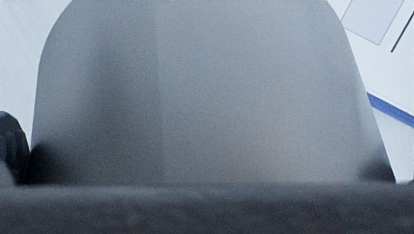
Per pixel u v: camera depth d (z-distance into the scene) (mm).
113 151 91
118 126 94
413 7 319
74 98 103
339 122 97
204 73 97
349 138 96
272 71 99
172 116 92
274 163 87
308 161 89
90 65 105
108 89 100
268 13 108
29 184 104
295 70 101
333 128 95
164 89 96
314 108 96
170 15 106
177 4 108
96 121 97
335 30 117
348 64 112
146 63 100
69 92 105
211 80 96
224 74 97
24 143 104
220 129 90
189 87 95
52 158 99
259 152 88
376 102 339
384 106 338
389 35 326
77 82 105
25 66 373
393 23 323
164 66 99
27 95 379
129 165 89
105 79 101
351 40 330
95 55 106
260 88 96
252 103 94
